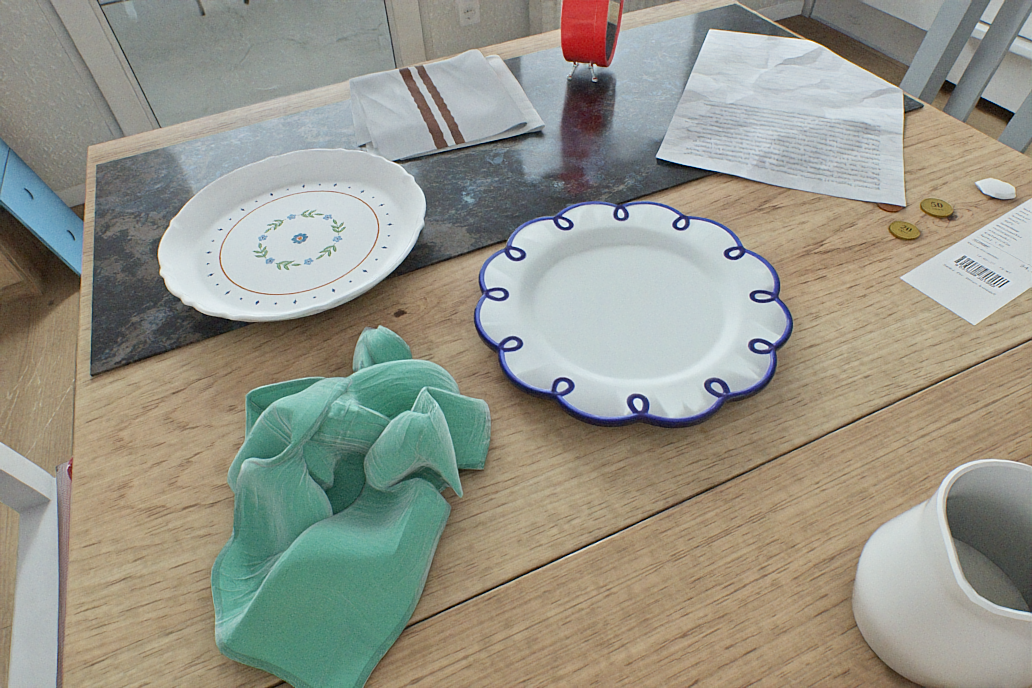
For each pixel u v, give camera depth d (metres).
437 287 0.485
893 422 0.383
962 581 0.223
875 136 0.588
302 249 0.506
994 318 0.434
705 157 0.576
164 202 0.577
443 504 0.342
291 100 0.701
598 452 0.381
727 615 0.315
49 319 1.571
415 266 0.498
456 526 0.355
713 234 0.481
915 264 0.474
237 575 0.332
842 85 0.650
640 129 0.614
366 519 0.347
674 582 0.327
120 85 1.721
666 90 0.663
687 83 0.670
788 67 0.682
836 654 0.300
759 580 0.325
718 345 0.419
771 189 0.545
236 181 0.556
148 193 0.588
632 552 0.339
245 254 0.506
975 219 0.505
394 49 1.987
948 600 0.241
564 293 0.461
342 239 0.511
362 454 0.377
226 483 0.381
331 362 0.441
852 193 0.534
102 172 0.618
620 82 0.680
